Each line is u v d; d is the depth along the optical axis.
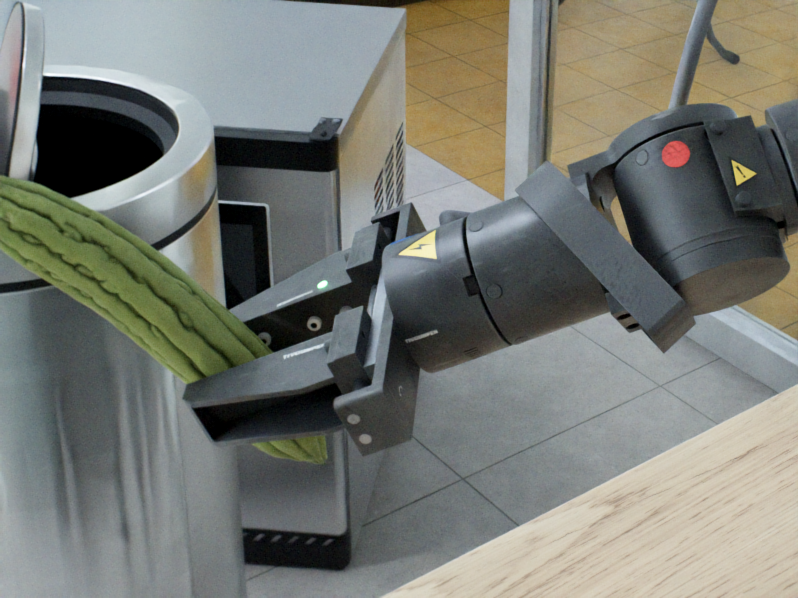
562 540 0.807
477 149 3.094
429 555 1.910
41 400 1.182
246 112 1.669
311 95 1.725
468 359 0.582
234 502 1.436
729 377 2.337
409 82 3.422
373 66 1.821
